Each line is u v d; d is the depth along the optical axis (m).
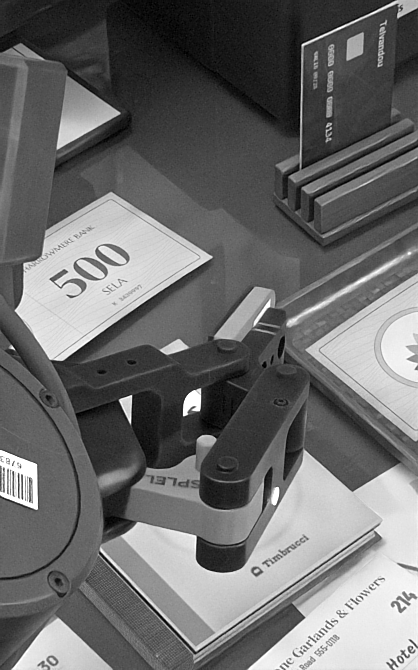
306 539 0.639
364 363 0.712
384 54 0.764
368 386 0.703
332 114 0.767
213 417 0.428
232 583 0.626
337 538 0.639
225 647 0.619
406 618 0.624
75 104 0.836
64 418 0.282
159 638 0.611
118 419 0.394
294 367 0.415
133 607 0.621
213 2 0.827
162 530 0.644
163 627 0.614
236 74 0.838
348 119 0.776
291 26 0.785
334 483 0.658
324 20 0.796
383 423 0.690
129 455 0.380
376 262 0.749
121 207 0.794
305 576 0.631
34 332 0.733
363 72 0.763
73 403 0.391
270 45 0.800
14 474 0.265
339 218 0.770
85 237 0.777
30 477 0.267
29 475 0.267
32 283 0.754
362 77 0.765
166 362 0.407
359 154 0.785
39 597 0.252
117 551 0.638
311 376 0.699
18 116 0.332
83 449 0.280
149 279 0.756
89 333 0.731
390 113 0.792
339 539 0.639
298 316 0.731
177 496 0.376
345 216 0.772
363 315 0.730
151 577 0.629
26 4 0.792
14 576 0.251
